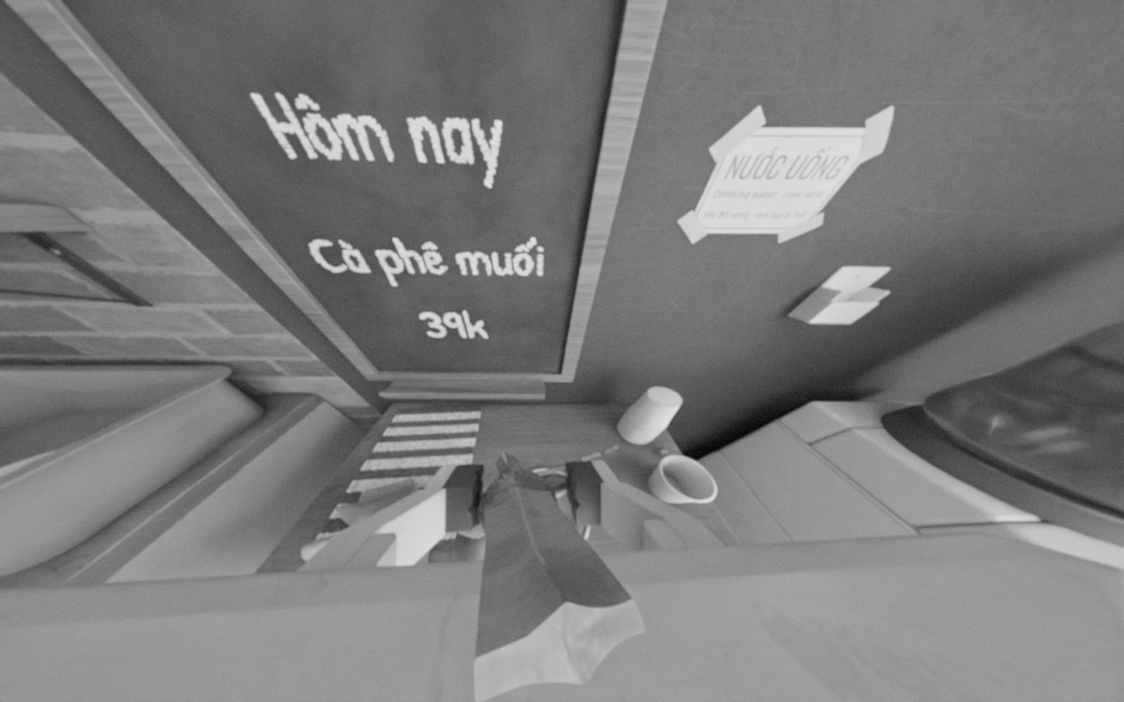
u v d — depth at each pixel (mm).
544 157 207
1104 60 174
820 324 379
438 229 253
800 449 488
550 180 220
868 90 185
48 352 418
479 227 251
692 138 206
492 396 412
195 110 183
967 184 233
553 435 485
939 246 282
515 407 558
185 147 200
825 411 448
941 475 329
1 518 231
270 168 211
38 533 250
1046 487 278
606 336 396
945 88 184
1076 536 265
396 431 481
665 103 189
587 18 153
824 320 332
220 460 377
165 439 335
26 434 410
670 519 51
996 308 356
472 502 65
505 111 185
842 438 422
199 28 155
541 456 440
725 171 223
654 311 355
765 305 348
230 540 383
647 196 239
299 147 201
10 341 395
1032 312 363
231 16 151
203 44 160
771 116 195
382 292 314
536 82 174
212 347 412
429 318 349
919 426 366
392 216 242
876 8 157
